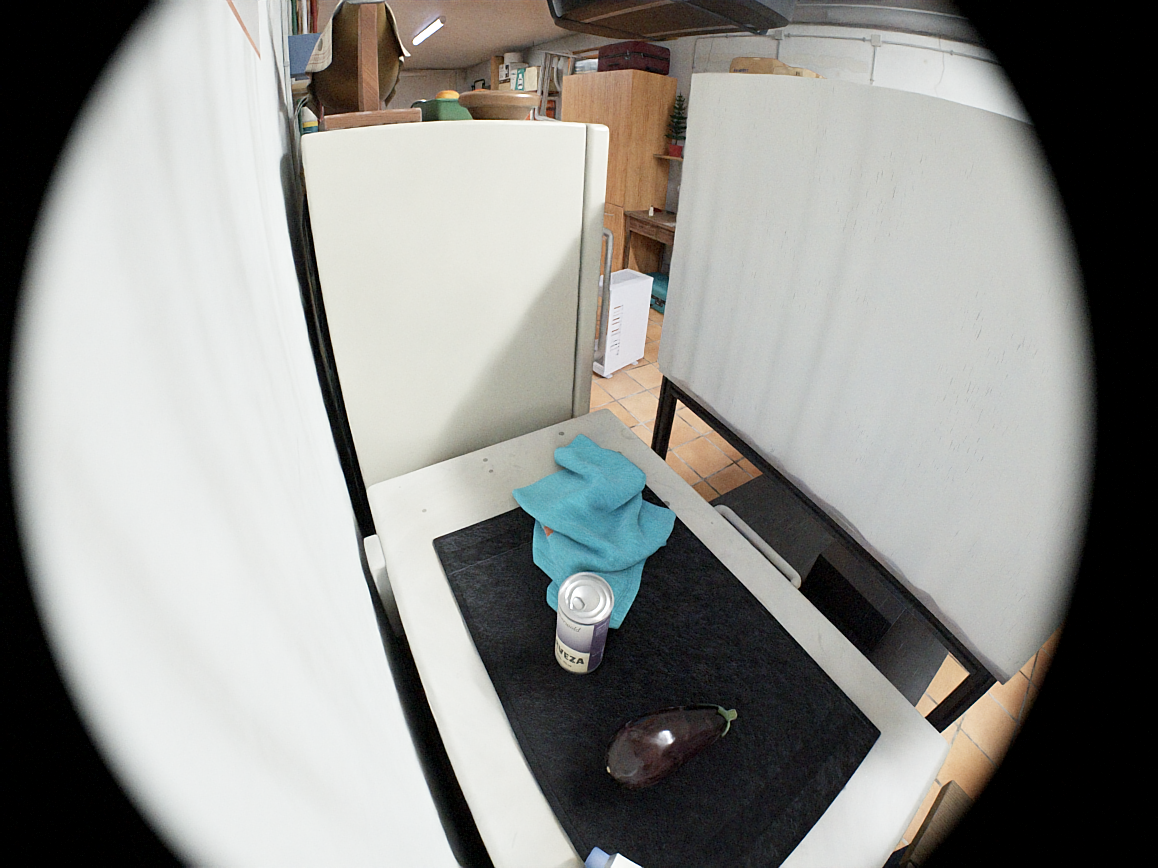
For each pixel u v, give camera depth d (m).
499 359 0.901
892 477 0.638
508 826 0.387
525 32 4.491
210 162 0.161
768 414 0.882
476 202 0.726
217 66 0.173
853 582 1.210
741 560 0.689
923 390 0.565
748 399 0.929
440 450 0.926
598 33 2.075
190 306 0.121
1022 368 0.407
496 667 0.537
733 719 0.470
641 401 2.735
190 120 0.129
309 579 0.230
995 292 0.428
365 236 0.655
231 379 0.163
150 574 0.064
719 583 0.648
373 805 0.174
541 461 0.880
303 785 0.103
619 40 3.953
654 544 0.686
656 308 3.924
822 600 1.321
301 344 0.548
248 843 0.059
